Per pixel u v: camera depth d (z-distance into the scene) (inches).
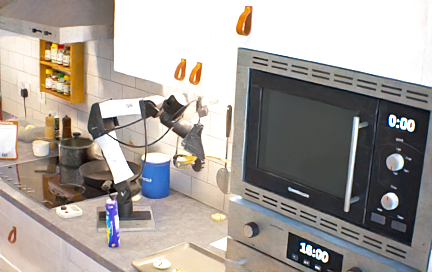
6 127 123.22
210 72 83.80
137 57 93.99
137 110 92.91
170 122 91.10
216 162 104.64
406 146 53.00
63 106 137.22
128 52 96.00
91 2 101.10
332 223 59.85
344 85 56.42
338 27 56.27
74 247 96.57
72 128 135.88
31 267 110.20
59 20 97.11
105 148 97.19
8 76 154.82
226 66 81.50
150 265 86.21
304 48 58.98
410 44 51.17
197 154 92.55
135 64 94.61
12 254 115.38
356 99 55.93
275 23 60.99
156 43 90.86
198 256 89.46
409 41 51.39
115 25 96.73
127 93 119.34
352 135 54.74
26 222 107.61
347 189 56.02
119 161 97.01
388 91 53.24
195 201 108.81
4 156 124.07
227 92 81.62
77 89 129.08
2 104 159.76
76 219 99.27
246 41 64.08
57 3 101.93
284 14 60.46
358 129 56.29
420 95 51.07
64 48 129.47
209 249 91.84
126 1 93.84
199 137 91.94
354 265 58.73
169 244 92.76
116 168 97.25
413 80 51.35
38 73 143.23
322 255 61.30
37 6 104.78
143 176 108.77
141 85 115.84
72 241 93.46
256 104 64.72
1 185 111.02
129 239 93.62
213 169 105.44
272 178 64.77
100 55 123.89
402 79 52.08
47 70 136.11
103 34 100.70
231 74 81.08
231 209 69.66
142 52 93.52
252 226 66.70
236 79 65.95
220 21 80.96
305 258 62.97
